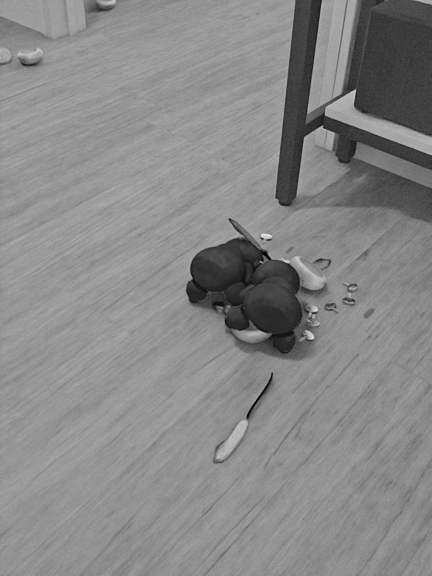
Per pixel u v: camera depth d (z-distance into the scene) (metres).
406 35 1.116
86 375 0.991
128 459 0.879
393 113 1.209
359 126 1.244
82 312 1.097
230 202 1.363
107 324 1.076
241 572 0.765
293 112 1.208
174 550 0.783
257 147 1.545
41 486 0.845
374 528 0.812
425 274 1.197
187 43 2.043
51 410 0.939
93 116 1.646
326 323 1.091
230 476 0.863
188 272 1.184
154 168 1.460
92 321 1.081
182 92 1.768
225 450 0.890
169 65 1.907
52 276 1.166
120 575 0.759
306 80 1.169
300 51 1.129
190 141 1.560
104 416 0.933
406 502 0.840
